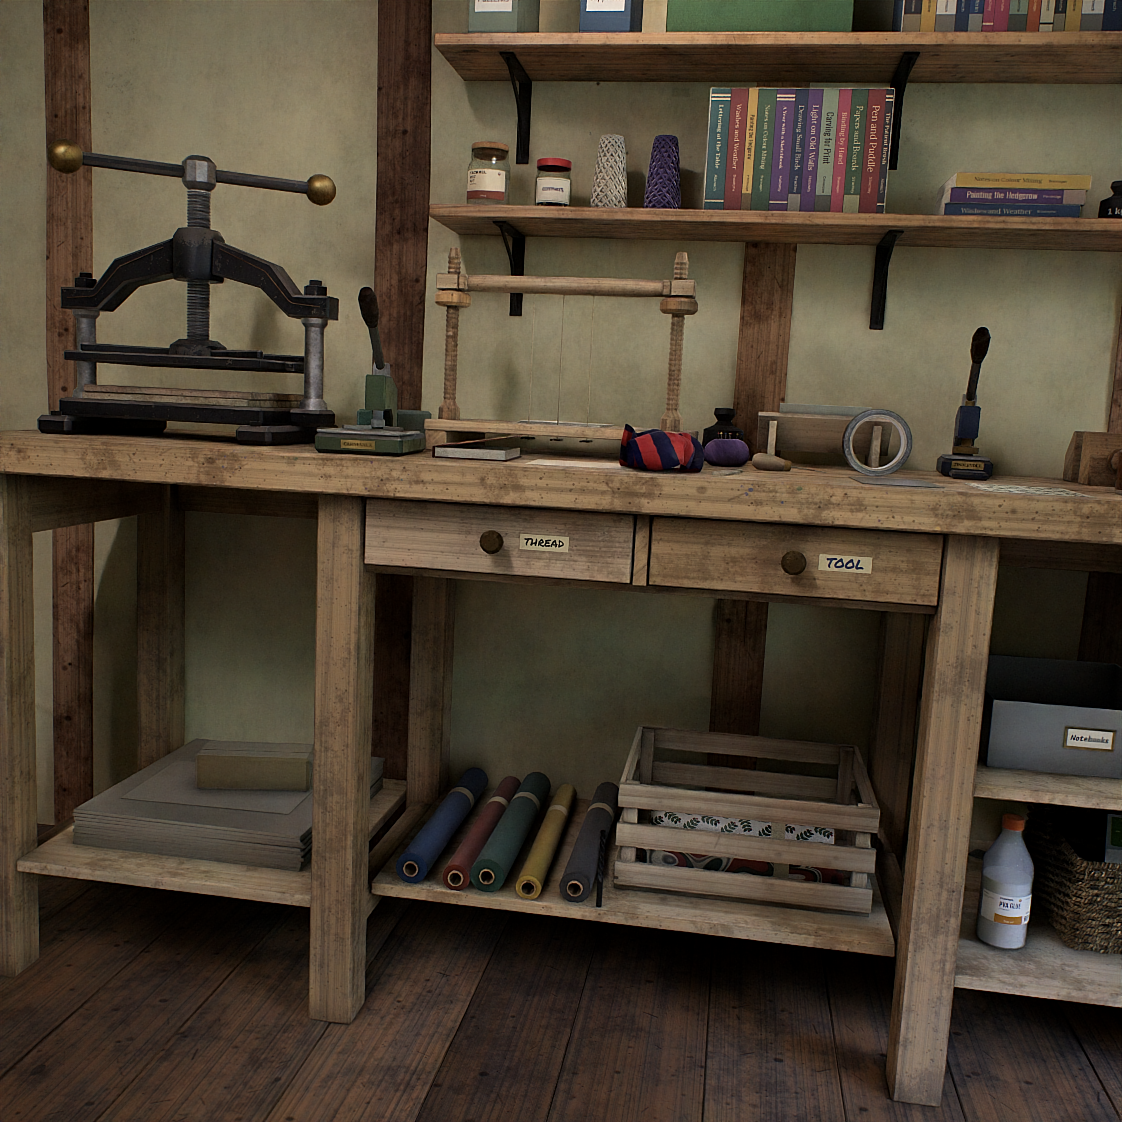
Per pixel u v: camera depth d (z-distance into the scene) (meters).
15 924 1.812
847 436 1.735
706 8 1.834
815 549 1.524
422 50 2.104
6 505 1.716
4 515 1.717
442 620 2.146
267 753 2.004
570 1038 1.730
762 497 1.487
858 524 1.472
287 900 1.733
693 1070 1.661
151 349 1.874
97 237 2.265
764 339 2.071
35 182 2.271
